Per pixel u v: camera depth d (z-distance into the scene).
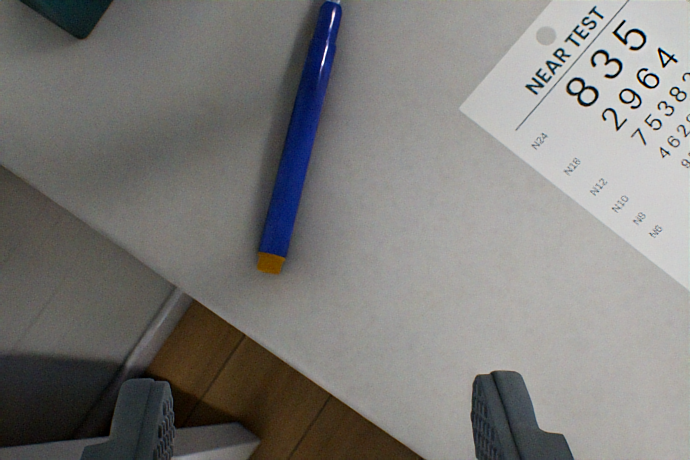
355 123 0.454
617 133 0.435
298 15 0.466
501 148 0.442
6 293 0.905
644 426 0.416
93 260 1.025
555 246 0.432
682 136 0.431
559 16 0.446
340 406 1.292
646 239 0.426
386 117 0.452
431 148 0.447
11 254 0.872
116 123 0.470
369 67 0.457
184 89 0.468
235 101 0.464
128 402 0.220
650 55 0.438
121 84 0.473
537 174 0.438
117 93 0.473
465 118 0.447
